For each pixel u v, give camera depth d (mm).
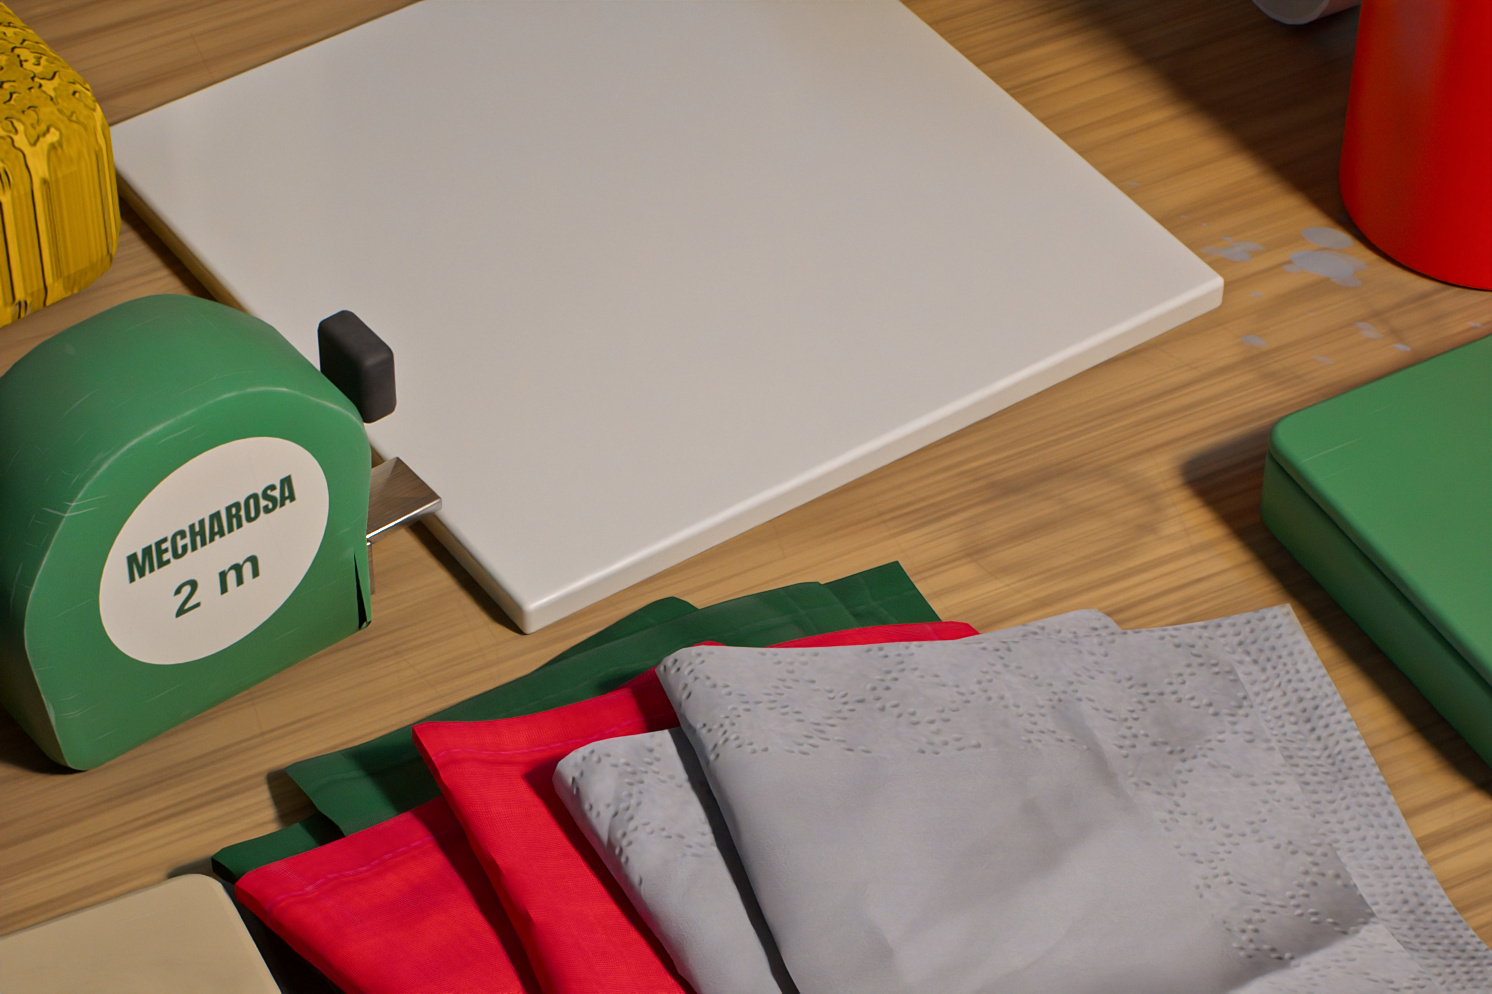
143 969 653
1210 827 684
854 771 678
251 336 686
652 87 812
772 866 659
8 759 707
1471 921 683
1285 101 820
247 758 707
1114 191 792
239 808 700
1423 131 764
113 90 824
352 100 810
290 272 777
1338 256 790
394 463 734
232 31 836
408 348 763
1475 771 704
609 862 669
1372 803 697
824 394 755
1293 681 716
